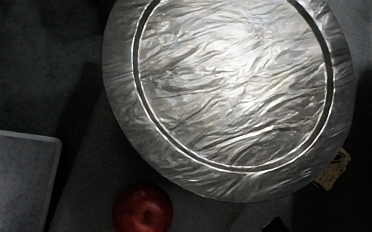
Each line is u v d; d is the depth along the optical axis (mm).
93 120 425
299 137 325
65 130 1226
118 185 416
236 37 331
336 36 357
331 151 325
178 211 428
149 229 339
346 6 582
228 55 324
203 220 434
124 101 282
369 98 550
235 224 444
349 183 504
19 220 966
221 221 440
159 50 307
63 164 1133
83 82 1282
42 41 1276
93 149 418
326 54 351
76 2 1346
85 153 414
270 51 338
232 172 293
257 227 451
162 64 305
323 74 350
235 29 333
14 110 1196
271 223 449
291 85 336
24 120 1197
